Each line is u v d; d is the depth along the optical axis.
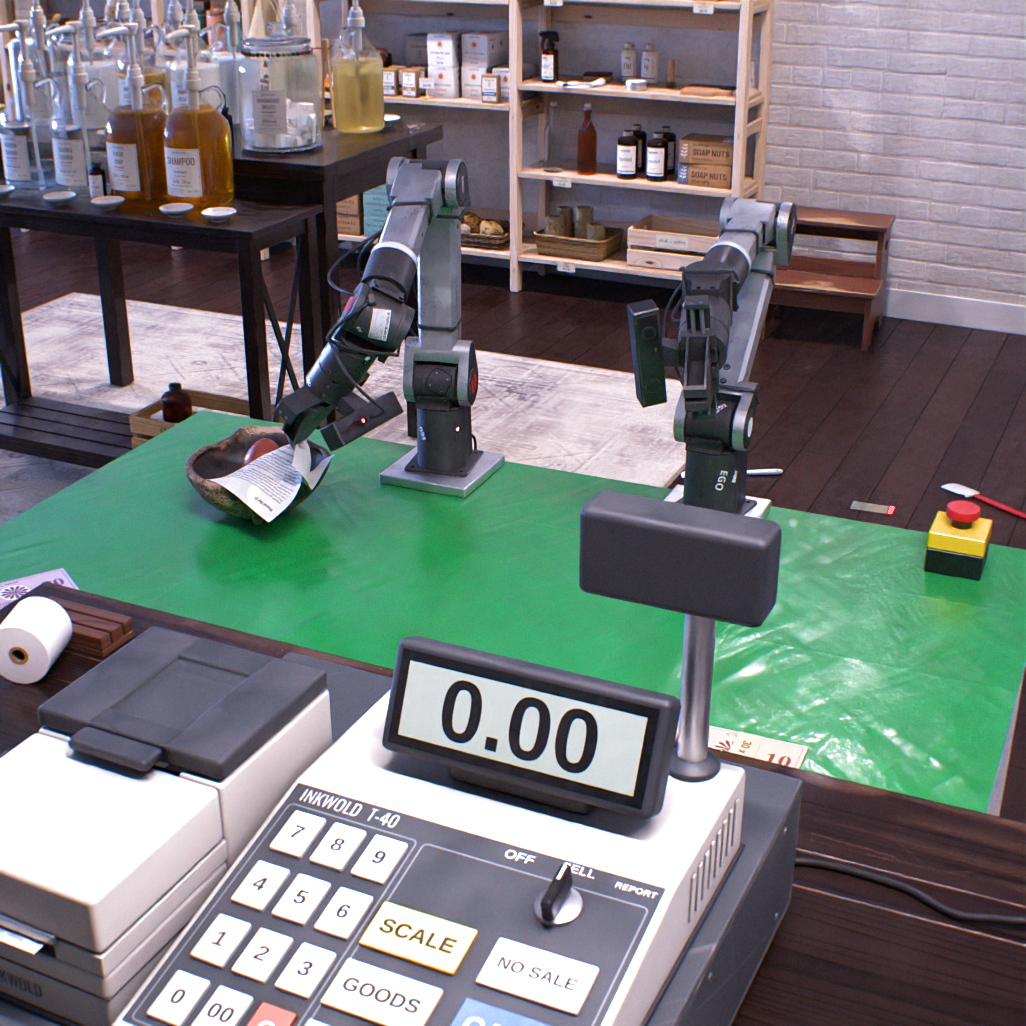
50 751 0.843
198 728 0.840
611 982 0.740
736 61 5.277
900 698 1.555
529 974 0.745
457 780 0.872
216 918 0.793
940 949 0.990
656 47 5.381
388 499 2.024
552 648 1.655
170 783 0.815
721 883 0.877
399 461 2.106
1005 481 4.019
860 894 1.044
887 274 5.336
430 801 0.856
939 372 4.832
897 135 5.133
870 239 5.191
